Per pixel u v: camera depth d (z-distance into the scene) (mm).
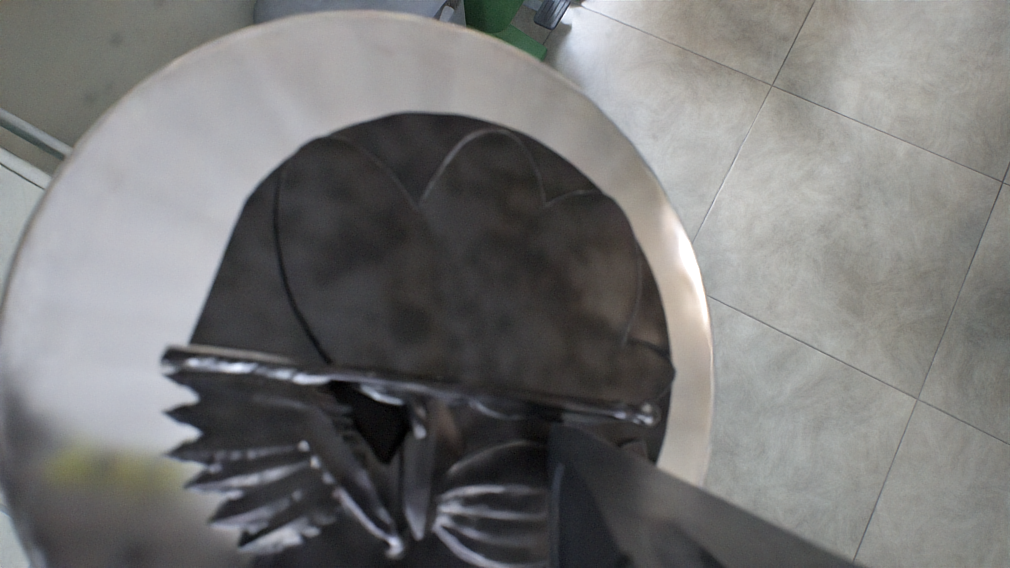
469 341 110
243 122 106
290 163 104
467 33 126
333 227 104
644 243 135
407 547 101
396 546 100
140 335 94
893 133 1271
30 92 775
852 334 1168
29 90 773
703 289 139
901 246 1207
